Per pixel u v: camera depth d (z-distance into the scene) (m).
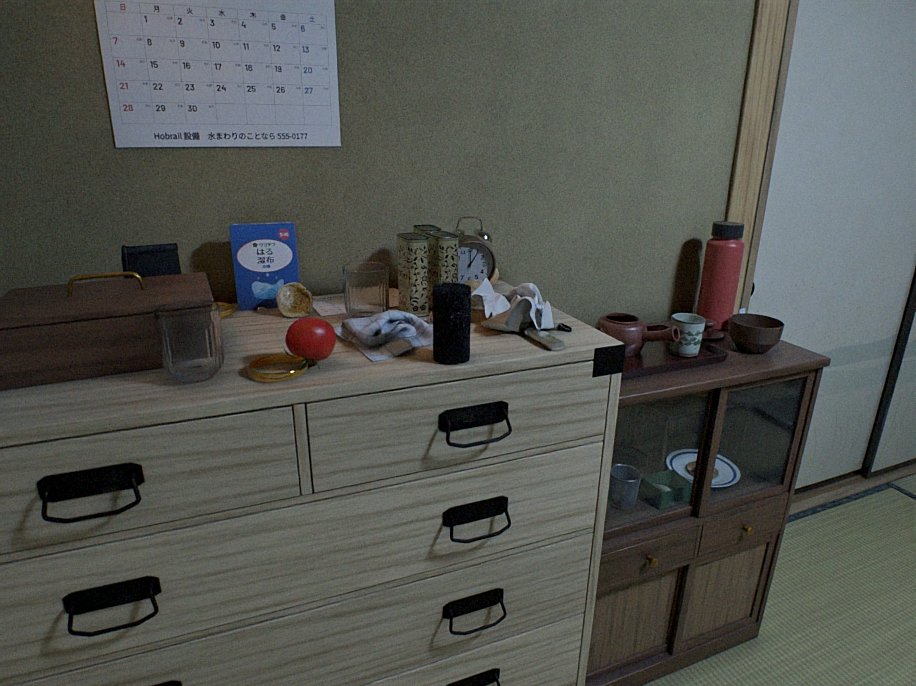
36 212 0.905
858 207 1.733
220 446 0.684
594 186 1.274
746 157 1.395
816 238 1.703
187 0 0.892
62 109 0.876
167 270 0.912
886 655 1.414
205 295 0.767
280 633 0.798
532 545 0.930
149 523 0.680
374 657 0.876
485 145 1.151
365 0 0.990
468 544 0.876
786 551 1.788
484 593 0.919
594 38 1.168
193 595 0.730
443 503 0.834
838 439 2.070
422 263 0.954
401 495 0.802
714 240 1.337
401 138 1.086
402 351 0.808
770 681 1.349
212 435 0.676
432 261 0.989
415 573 0.855
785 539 1.843
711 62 1.289
